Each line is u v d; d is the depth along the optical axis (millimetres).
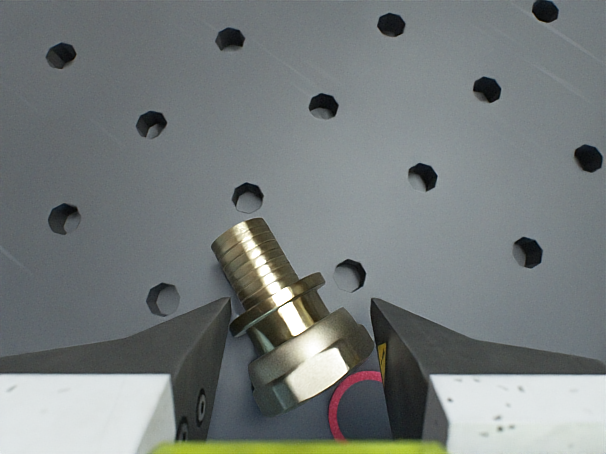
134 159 168
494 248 165
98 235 161
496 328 159
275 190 167
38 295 156
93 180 166
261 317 123
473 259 164
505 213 169
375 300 133
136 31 180
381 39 183
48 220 163
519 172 173
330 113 188
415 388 83
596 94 181
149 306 158
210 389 107
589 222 169
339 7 186
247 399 151
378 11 186
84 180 166
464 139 175
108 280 158
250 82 177
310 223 165
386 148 173
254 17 184
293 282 126
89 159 168
